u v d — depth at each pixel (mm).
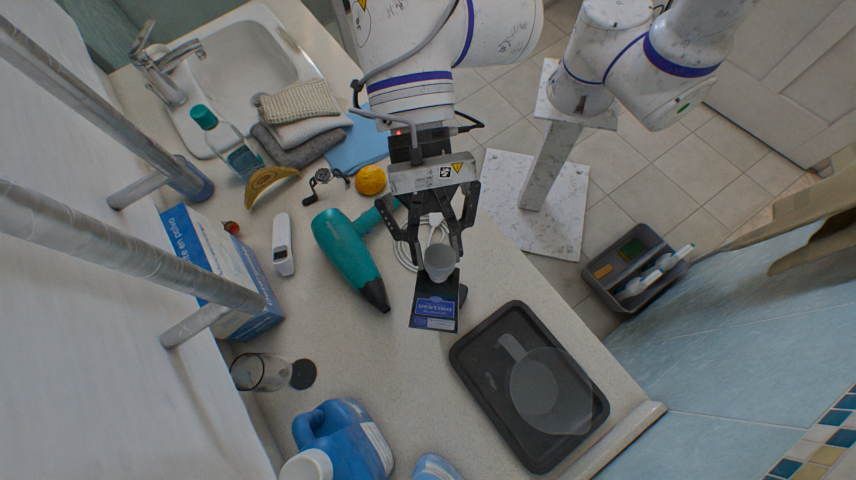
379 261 792
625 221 1726
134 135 180
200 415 165
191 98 995
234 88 1175
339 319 751
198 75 1092
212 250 605
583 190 1788
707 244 1655
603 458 576
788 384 445
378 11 361
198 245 577
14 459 91
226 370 208
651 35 740
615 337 1383
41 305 125
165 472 129
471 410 670
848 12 1314
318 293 775
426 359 709
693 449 461
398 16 359
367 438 564
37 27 258
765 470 354
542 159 1381
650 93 799
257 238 835
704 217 1704
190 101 991
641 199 1761
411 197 443
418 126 404
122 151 262
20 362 107
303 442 474
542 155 1359
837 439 328
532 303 734
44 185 164
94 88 286
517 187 1822
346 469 456
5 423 94
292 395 703
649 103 808
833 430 341
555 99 1072
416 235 455
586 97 1017
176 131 973
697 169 1799
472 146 1947
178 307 203
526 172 1850
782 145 1759
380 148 889
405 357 713
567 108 1060
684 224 1698
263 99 924
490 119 2004
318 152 879
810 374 432
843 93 1473
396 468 644
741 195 1731
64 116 217
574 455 631
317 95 936
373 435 602
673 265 1461
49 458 98
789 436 371
